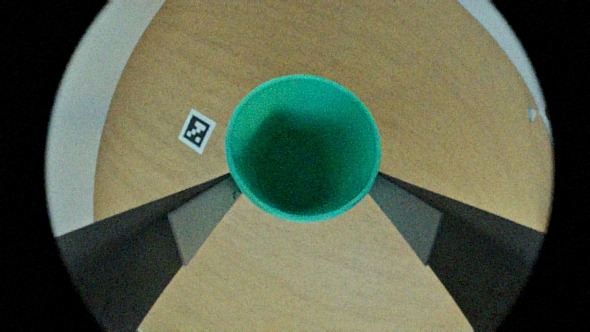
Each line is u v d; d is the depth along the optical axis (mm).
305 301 268
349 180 117
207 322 292
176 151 248
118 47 189
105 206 274
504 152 220
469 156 227
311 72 227
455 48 205
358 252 253
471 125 221
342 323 273
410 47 213
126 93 240
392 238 248
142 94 239
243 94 234
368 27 213
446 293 260
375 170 86
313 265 259
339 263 256
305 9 214
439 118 224
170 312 299
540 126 197
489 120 216
